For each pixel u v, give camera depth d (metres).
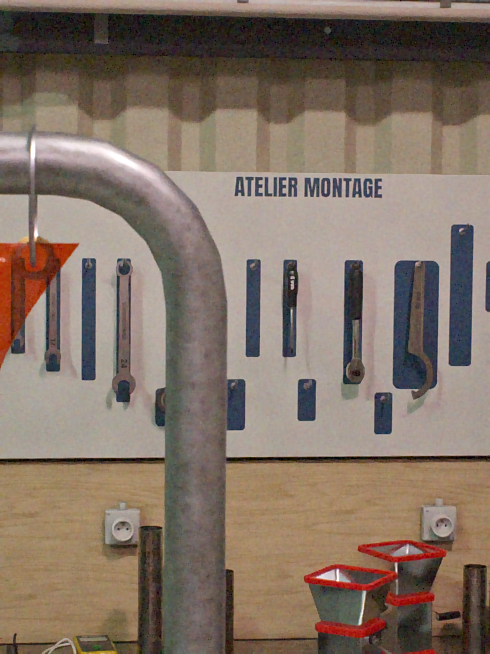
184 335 0.670
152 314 3.402
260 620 3.492
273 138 3.591
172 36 3.400
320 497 3.488
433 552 3.285
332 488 3.489
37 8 3.215
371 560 3.319
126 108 3.513
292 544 3.488
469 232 3.464
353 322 3.409
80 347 3.391
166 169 3.530
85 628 3.451
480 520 3.530
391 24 3.449
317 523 3.491
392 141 3.581
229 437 3.438
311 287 3.435
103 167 0.661
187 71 3.561
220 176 3.398
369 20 3.443
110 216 3.379
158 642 3.199
